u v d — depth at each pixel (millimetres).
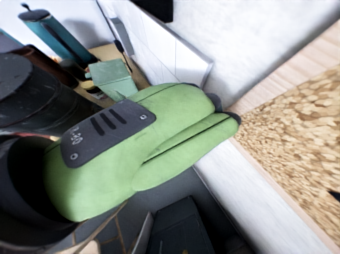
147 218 872
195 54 123
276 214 185
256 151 114
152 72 344
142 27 211
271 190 158
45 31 388
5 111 174
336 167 62
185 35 131
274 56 71
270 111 77
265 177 126
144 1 109
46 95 209
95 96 428
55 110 235
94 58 567
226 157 234
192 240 537
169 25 148
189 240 543
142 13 178
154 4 114
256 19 68
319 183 75
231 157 212
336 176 64
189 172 1114
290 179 95
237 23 78
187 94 50
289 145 79
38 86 196
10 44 1104
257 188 191
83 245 518
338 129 53
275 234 239
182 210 824
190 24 115
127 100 53
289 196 109
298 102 60
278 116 74
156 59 244
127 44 373
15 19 451
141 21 199
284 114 70
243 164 186
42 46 559
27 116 198
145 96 54
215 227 920
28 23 364
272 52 70
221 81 123
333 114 51
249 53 82
